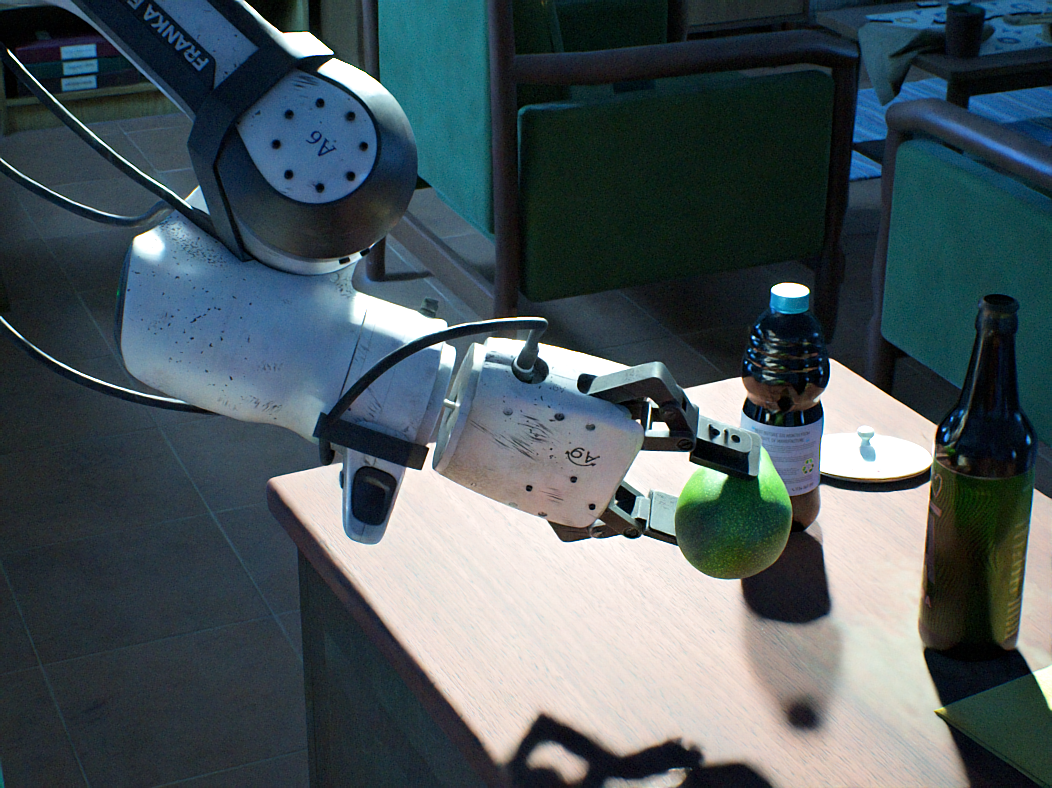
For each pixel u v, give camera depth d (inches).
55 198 45.96
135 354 41.37
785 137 136.19
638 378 41.79
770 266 160.29
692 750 42.65
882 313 127.62
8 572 115.25
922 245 121.92
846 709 44.09
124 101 195.18
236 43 38.95
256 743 99.84
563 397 42.00
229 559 116.72
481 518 52.08
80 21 198.23
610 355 143.95
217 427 132.86
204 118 38.59
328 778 56.06
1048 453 129.80
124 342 41.34
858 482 54.02
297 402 41.72
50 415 134.43
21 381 139.43
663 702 44.31
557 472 43.15
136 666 106.23
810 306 152.56
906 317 124.93
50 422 133.44
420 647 46.35
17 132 191.95
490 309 135.65
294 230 38.70
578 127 129.22
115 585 113.95
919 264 122.57
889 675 45.34
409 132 39.66
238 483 125.52
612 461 42.81
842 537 51.22
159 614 111.07
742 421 50.70
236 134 38.49
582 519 44.43
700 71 132.05
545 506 44.16
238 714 102.16
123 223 44.48
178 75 38.76
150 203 173.48
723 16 206.34
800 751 42.63
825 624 47.34
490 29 125.28
